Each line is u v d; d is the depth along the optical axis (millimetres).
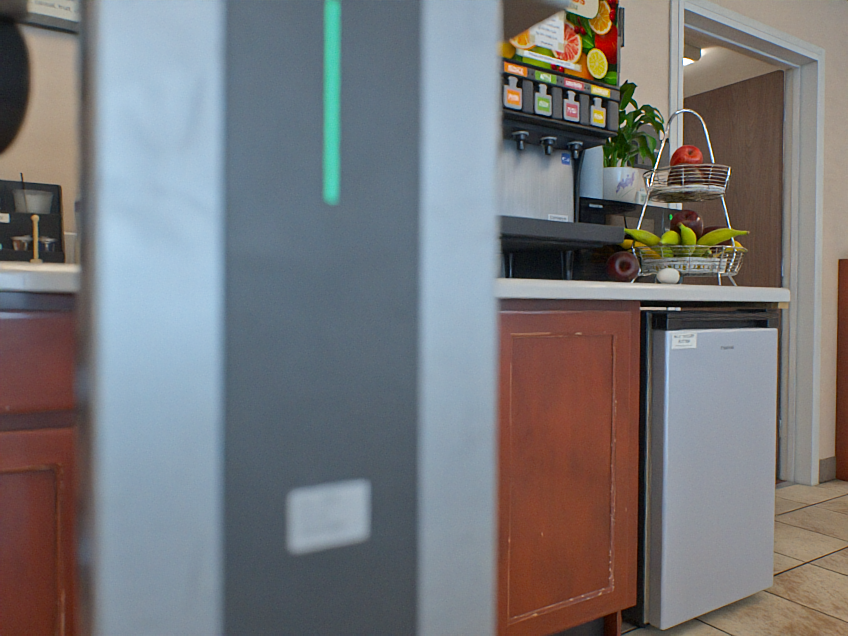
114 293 322
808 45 3063
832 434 3264
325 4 373
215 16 344
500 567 1393
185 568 341
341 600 385
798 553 2287
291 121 364
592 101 1648
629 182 2084
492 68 436
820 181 3139
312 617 375
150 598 333
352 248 384
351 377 385
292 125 364
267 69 357
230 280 349
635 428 1642
